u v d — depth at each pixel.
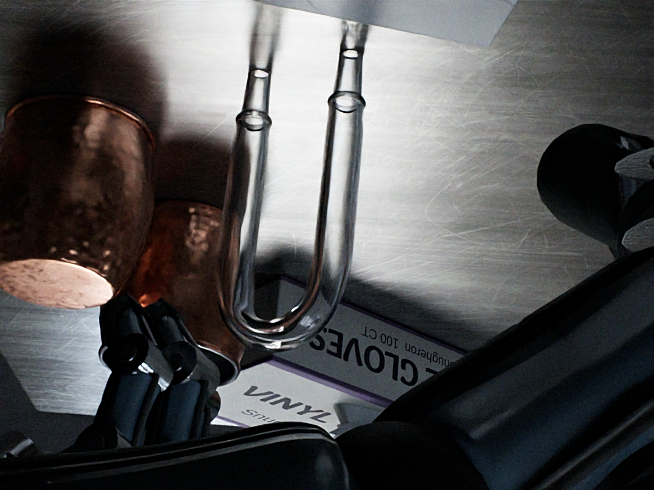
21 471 0.109
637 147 0.183
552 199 0.187
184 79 0.781
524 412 0.119
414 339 1.051
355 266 0.968
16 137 0.798
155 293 0.867
